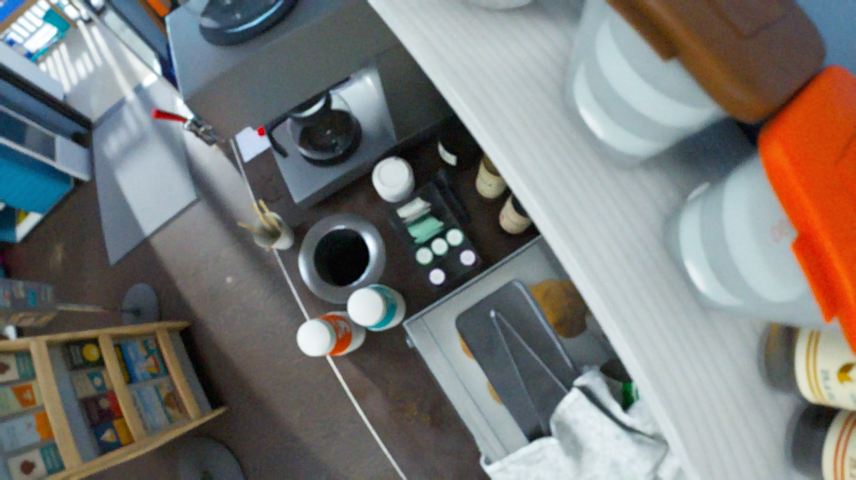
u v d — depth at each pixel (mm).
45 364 761
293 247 797
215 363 1554
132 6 1476
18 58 1482
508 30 264
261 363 1563
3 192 1280
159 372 1297
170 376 1345
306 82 455
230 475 1378
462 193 830
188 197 1765
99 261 1671
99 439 827
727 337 204
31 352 763
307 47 400
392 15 268
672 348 204
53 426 681
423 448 690
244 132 871
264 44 358
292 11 372
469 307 392
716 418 190
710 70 104
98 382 966
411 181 784
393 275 783
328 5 372
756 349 201
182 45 365
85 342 983
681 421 191
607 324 216
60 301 1595
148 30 1688
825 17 135
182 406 1310
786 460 177
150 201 1760
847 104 101
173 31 373
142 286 1615
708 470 180
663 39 114
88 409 852
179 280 1656
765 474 175
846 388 121
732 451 183
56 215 1746
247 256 1694
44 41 2250
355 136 779
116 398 990
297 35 373
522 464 351
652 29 116
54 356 851
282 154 700
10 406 611
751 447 182
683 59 113
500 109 244
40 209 1592
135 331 1245
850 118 99
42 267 1648
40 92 1425
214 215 1747
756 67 102
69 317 1573
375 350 743
